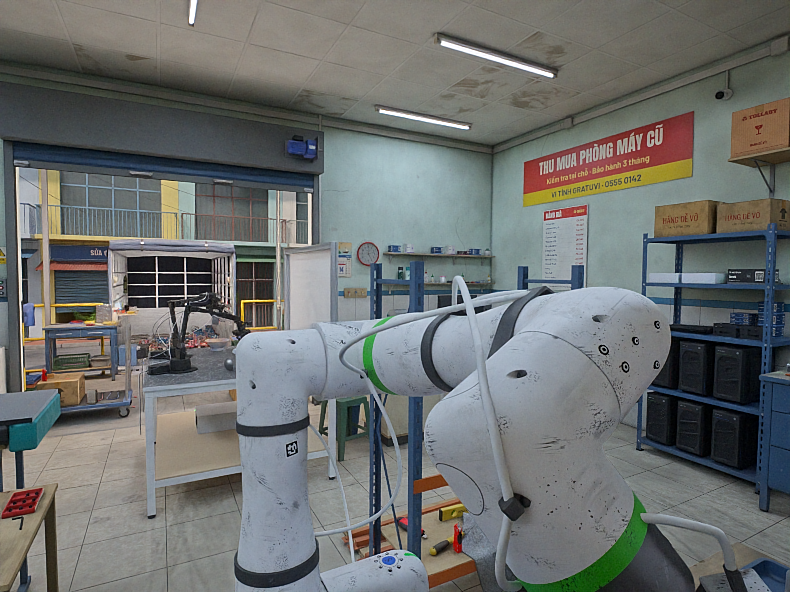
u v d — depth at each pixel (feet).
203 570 7.114
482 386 0.987
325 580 2.288
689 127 12.398
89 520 8.523
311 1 9.375
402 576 2.369
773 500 9.436
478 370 1.031
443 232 18.769
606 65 12.129
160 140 13.025
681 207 11.286
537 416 0.954
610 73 12.607
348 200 16.737
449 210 18.864
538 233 17.476
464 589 6.731
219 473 9.157
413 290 5.508
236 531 8.210
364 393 2.362
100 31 10.557
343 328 2.304
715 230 10.949
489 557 6.169
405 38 10.834
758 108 10.059
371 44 11.129
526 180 17.975
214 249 23.161
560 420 0.963
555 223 16.656
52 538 5.361
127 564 7.236
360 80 13.210
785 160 10.337
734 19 9.868
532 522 0.915
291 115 15.546
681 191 12.642
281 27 10.377
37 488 5.188
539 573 0.933
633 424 14.042
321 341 2.226
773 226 9.394
